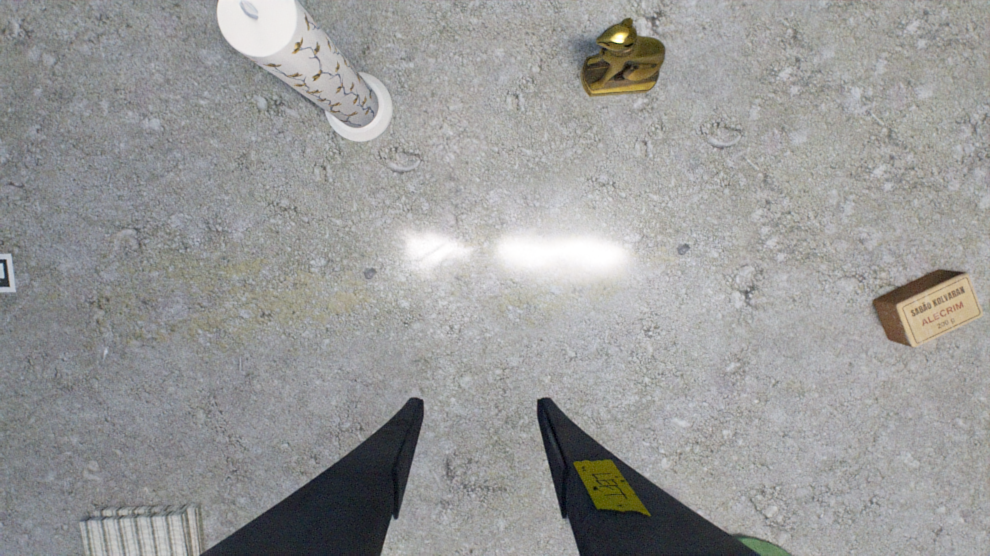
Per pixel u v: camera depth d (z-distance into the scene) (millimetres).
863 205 594
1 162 578
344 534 86
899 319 575
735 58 573
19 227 587
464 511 632
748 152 585
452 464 625
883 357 615
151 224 588
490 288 600
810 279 603
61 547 632
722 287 603
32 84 569
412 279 598
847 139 585
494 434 621
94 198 584
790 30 570
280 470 624
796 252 599
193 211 587
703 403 619
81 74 568
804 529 640
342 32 566
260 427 617
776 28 570
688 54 572
